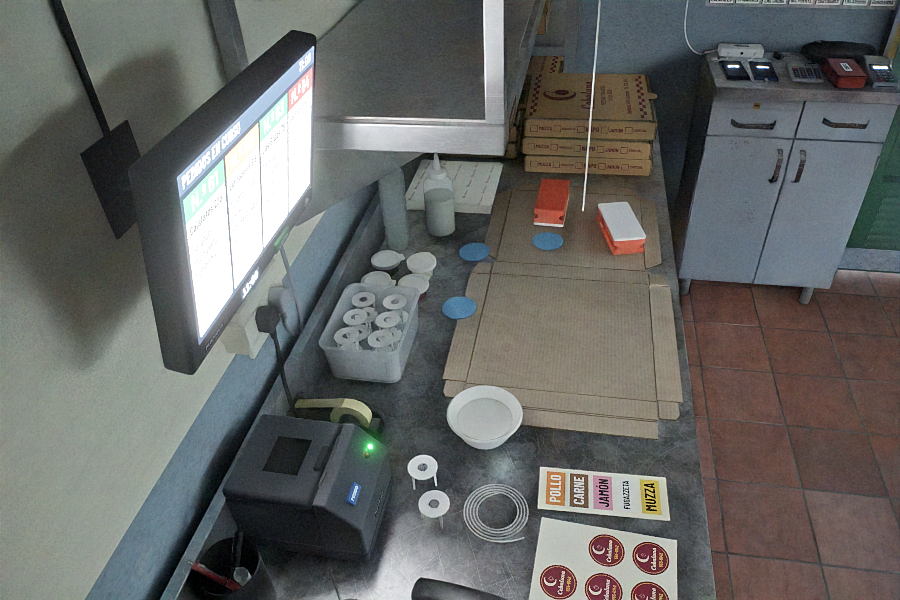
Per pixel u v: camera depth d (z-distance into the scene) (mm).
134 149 708
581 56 2501
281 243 764
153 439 789
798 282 2543
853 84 2054
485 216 1613
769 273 2543
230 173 585
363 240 1402
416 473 988
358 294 1268
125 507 744
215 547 844
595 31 2434
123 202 697
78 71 623
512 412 1055
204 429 904
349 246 1363
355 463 908
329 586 894
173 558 849
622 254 1455
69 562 660
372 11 1287
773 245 2464
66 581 657
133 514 760
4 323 562
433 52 1074
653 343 1229
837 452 2087
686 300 2717
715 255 2539
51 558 635
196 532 857
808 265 2488
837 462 2057
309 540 900
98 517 700
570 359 1208
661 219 1562
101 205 671
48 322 612
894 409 2208
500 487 1003
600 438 1067
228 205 597
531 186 1710
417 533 951
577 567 896
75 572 669
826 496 1965
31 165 578
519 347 1241
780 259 2495
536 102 1760
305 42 701
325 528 871
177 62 777
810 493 1977
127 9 683
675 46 2412
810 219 2370
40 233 594
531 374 1184
